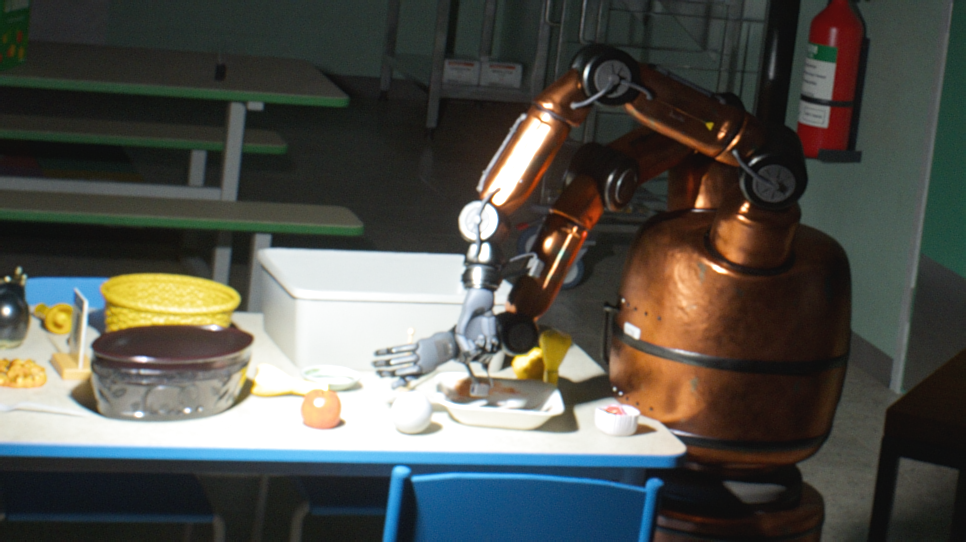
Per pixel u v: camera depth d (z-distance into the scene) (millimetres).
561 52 8425
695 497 4534
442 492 3946
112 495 4613
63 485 4634
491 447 4242
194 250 7894
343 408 4354
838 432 7004
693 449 4500
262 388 4382
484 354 4216
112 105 10315
